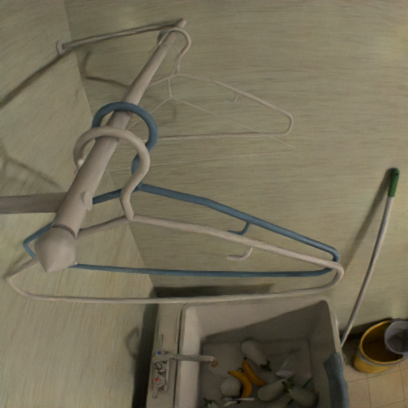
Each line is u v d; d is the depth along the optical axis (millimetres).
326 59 713
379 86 746
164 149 911
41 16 534
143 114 269
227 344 1368
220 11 649
